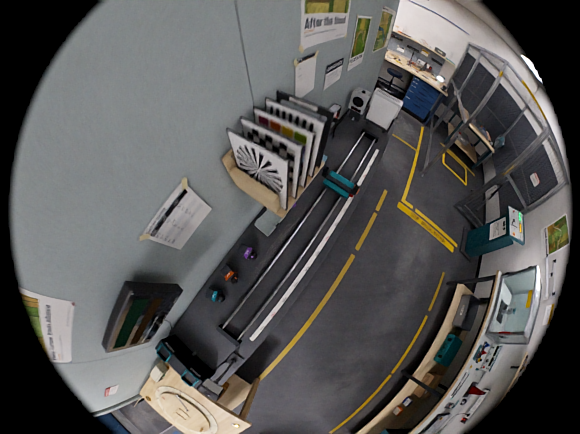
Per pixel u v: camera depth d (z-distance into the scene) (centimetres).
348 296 158.4
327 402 111.0
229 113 40.9
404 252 171.8
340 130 123.9
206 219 60.0
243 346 73.9
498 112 119.9
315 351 138.4
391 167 212.5
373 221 186.0
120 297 25.5
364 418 92.9
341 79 85.4
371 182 203.9
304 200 103.2
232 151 49.6
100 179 18.8
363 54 84.3
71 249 14.6
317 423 96.4
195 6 12.3
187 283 69.7
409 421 60.2
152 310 36.4
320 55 53.7
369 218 187.3
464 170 216.1
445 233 177.0
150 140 26.0
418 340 131.3
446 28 85.7
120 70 11.5
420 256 168.9
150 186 31.8
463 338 101.1
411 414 67.7
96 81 8.6
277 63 41.2
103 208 21.6
